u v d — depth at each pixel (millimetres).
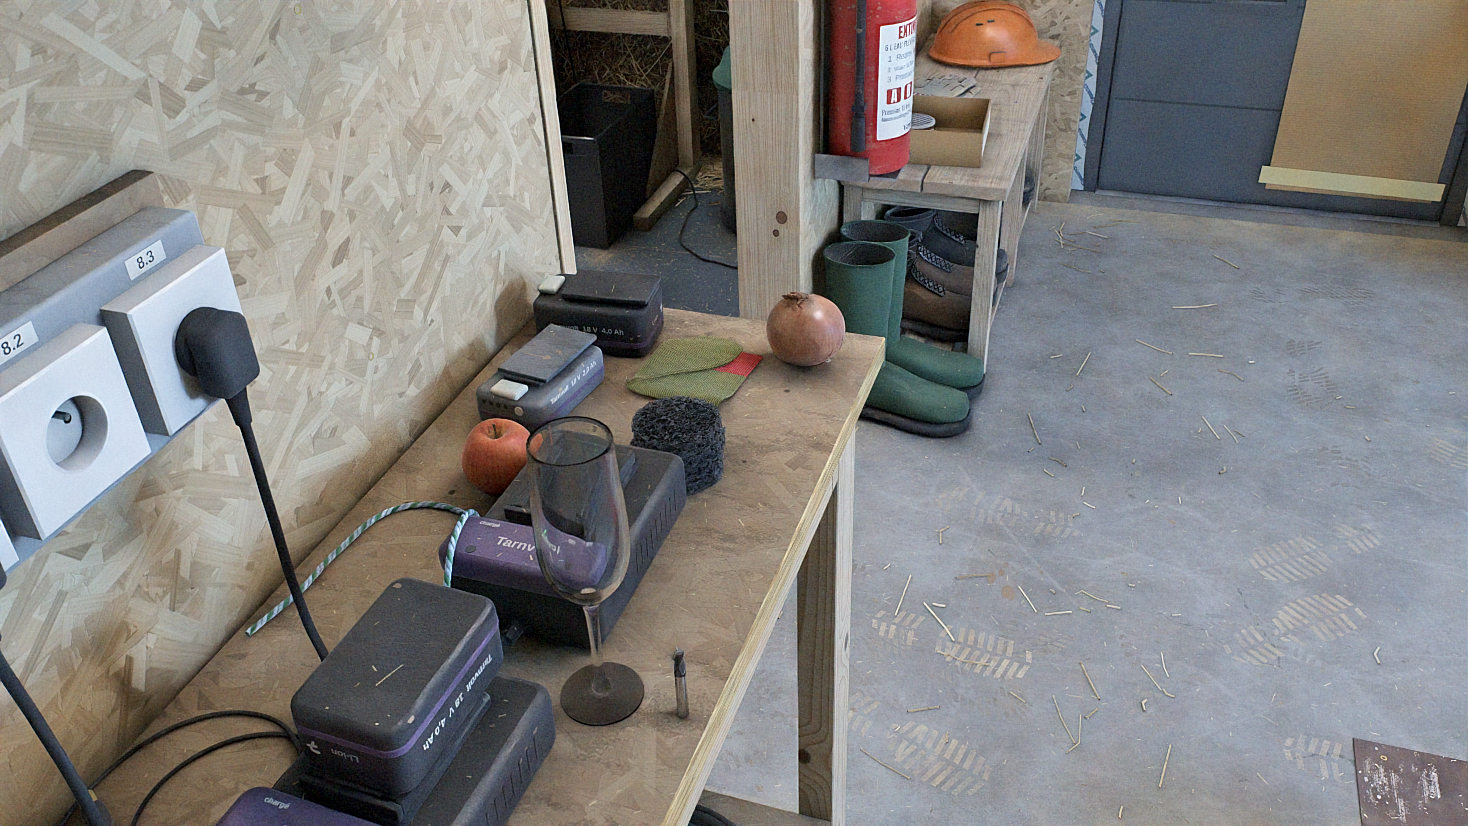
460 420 1144
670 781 787
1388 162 3236
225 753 821
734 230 3389
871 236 2594
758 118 2233
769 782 1835
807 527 1026
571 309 1211
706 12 3562
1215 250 3211
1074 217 3407
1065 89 3312
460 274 1166
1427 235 3236
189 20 792
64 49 705
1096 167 3501
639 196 3502
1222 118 3317
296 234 927
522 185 1256
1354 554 2207
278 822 682
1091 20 3242
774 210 2324
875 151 2298
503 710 771
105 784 803
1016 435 2553
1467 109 3108
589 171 3229
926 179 2502
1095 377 2725
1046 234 3326
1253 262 3147
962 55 3053
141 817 779
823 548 1295
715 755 943
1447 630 2042
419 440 1119
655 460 989
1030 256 3222
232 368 729
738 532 992
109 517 792
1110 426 2567
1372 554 2205
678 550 977
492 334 1244
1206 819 1752
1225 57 3232
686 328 1271
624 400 1162
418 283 1098
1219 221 3350
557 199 1329
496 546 877
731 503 1024
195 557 875
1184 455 2473
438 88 1081
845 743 1538
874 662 2031
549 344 1164
